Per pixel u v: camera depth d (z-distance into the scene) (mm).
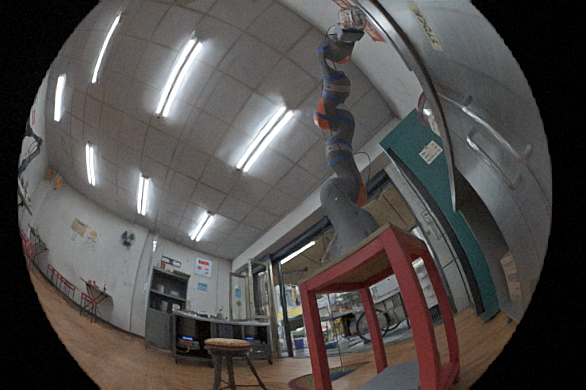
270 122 2264
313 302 509
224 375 1032
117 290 2087
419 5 59
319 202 3107
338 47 540
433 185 1011
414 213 1928
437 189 973
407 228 4236
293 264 5510
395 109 2056
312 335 420
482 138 156
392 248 345
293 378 994
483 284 408
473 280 494
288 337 2756
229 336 1803
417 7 66
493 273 298
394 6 98
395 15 119
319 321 462
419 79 234
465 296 872
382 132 2476
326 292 591
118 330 1462
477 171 240
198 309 3373
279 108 2189
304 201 3460
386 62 1079
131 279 2537
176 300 2264
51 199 1273
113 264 2441
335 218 702
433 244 1538
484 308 309
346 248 580
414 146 1249
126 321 1783
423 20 82
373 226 582
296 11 1188
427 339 166
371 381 278
